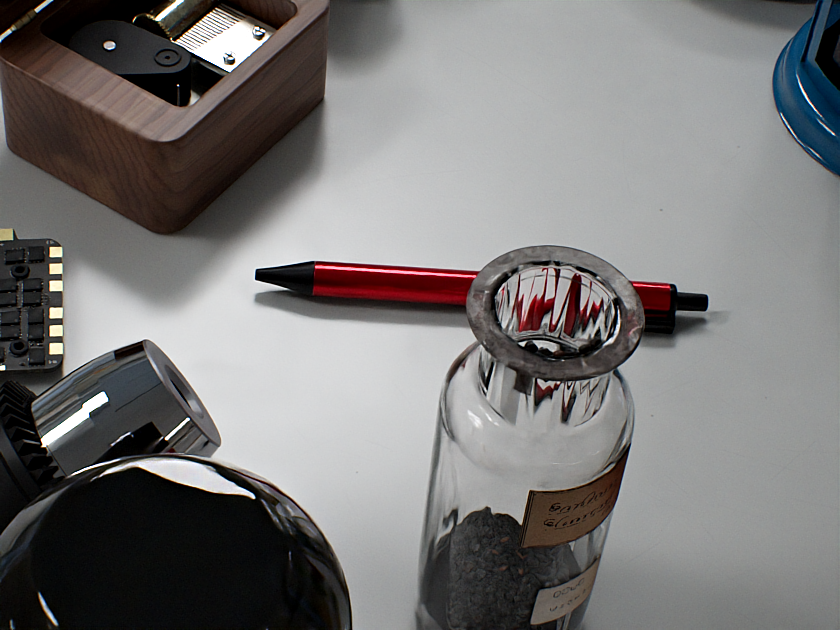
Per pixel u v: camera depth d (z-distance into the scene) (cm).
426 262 65.0
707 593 57.5
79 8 66.5
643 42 72.7
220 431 60.0
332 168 67.4
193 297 63.3
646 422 61.4
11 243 63.4
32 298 61.8
